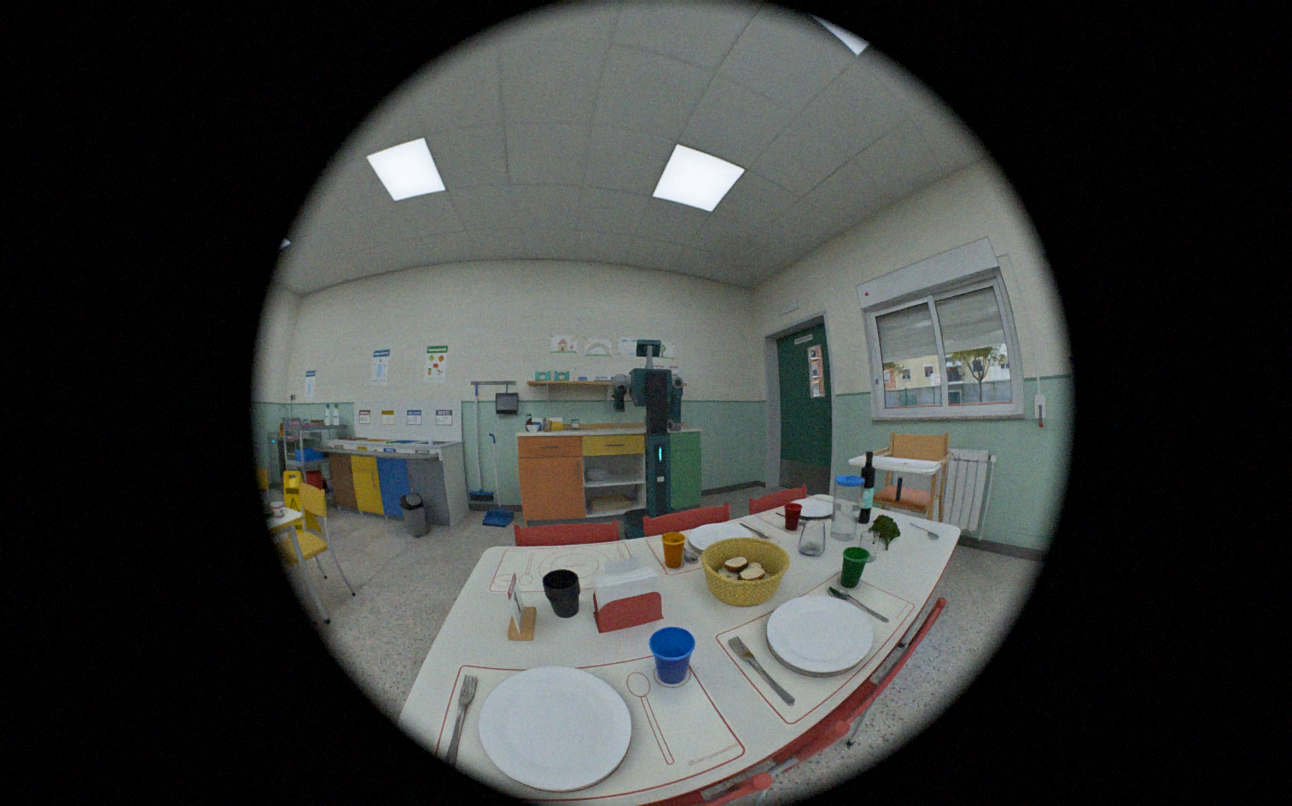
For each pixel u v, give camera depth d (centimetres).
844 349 212.3
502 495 234.5
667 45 46.1
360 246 116.1
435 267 207.0
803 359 289.6
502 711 15.6
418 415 199.9
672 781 9.2
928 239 107.2
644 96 81.0
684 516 98.4
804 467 287.1
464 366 224.8
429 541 138.3
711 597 52.3
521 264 246.4
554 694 22.2
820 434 265.7
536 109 77.3
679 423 201.4
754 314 347.8
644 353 200.3
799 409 298.5
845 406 214.2
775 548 59.7
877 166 96.9
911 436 107.5
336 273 124.1
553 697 21.5
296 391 113.2
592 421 271.7
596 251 255.0
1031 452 47.1
